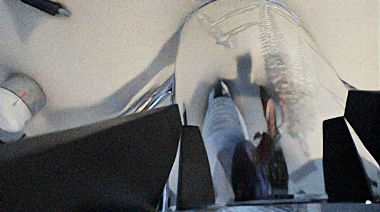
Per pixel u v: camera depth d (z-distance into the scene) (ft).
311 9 0.535
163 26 0.614
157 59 0.693
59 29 0.646
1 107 0.663
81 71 0.757
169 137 0.195
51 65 0.750
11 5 0.591
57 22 0.629
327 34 0.575
